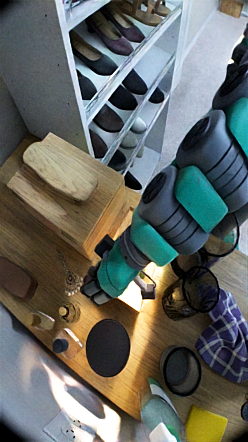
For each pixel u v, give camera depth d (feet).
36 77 1.629
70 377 1.438
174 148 6.228
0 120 2.076
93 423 1.040
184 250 0.815
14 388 0.852
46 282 1.722
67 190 1.425
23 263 1.790
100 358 1.215
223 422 1.232
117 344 1.247
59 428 0.782
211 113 0.721
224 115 0.651
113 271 0.921
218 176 0.683
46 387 1.078
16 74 1.741
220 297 1.513
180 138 6.393
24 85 1.810
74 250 1.835
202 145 0.646
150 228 0.785
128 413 1.331
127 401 1.364
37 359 1.330
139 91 3.035
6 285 1.582
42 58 1.421
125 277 0.923
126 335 1.268
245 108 0.615
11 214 1.995
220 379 1.399
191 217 0.748
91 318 1.604
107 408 1.343
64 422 0.851
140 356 1.488
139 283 1.059
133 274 0.950
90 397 1.342
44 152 1.573
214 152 0.644
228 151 0.650
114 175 1.646
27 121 2.337
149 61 3.435
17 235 1.901
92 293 1.046
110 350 1.233
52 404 0.959
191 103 7.082
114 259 0.939
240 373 1.329
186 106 7.014
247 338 1.431
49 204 1.548
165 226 0.763
